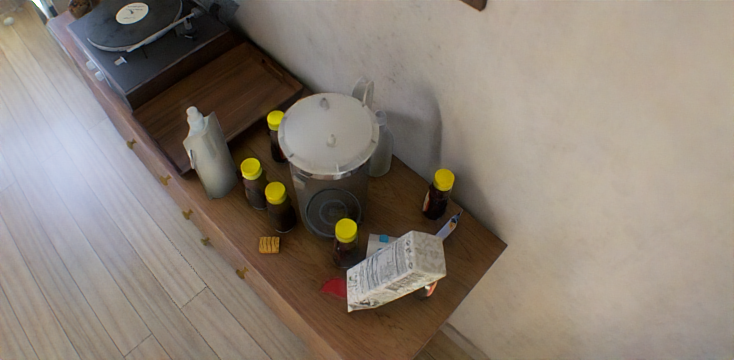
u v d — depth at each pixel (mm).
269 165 1094
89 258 1825
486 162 896
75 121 2240
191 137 864
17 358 1574
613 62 559
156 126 1148
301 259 964
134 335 1656
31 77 2423
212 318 1710
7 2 2747
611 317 890
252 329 1692
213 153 944
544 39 620
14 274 1765
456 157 962
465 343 1601
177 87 1182
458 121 882
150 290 1761
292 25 1117
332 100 789
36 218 1920
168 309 1721
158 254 1849
